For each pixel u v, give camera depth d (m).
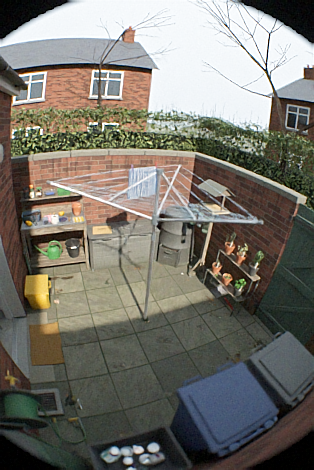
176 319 2.808
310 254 1.992
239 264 2.931
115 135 5.257
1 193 2.007
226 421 0.835
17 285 2.357
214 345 2.448
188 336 2.565
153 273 3.634
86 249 3.353
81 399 1.677
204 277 3.429
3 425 0.676
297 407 0.843
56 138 4.420
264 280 2.657
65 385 1.780
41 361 1.958
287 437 0.397
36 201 3.060
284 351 1.244
